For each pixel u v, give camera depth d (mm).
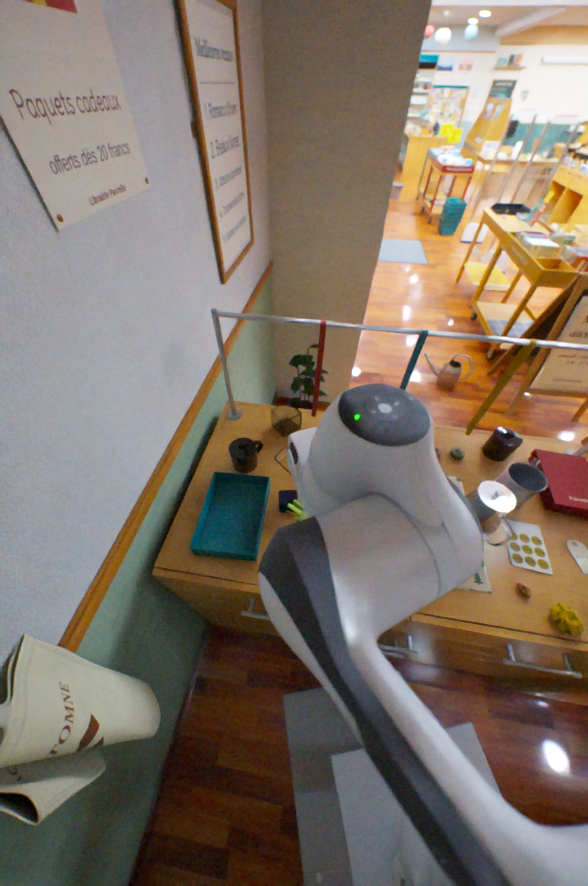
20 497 429
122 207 546
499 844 120
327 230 1565
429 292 3845
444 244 5021
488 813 126
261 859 1021
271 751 1187
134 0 510
